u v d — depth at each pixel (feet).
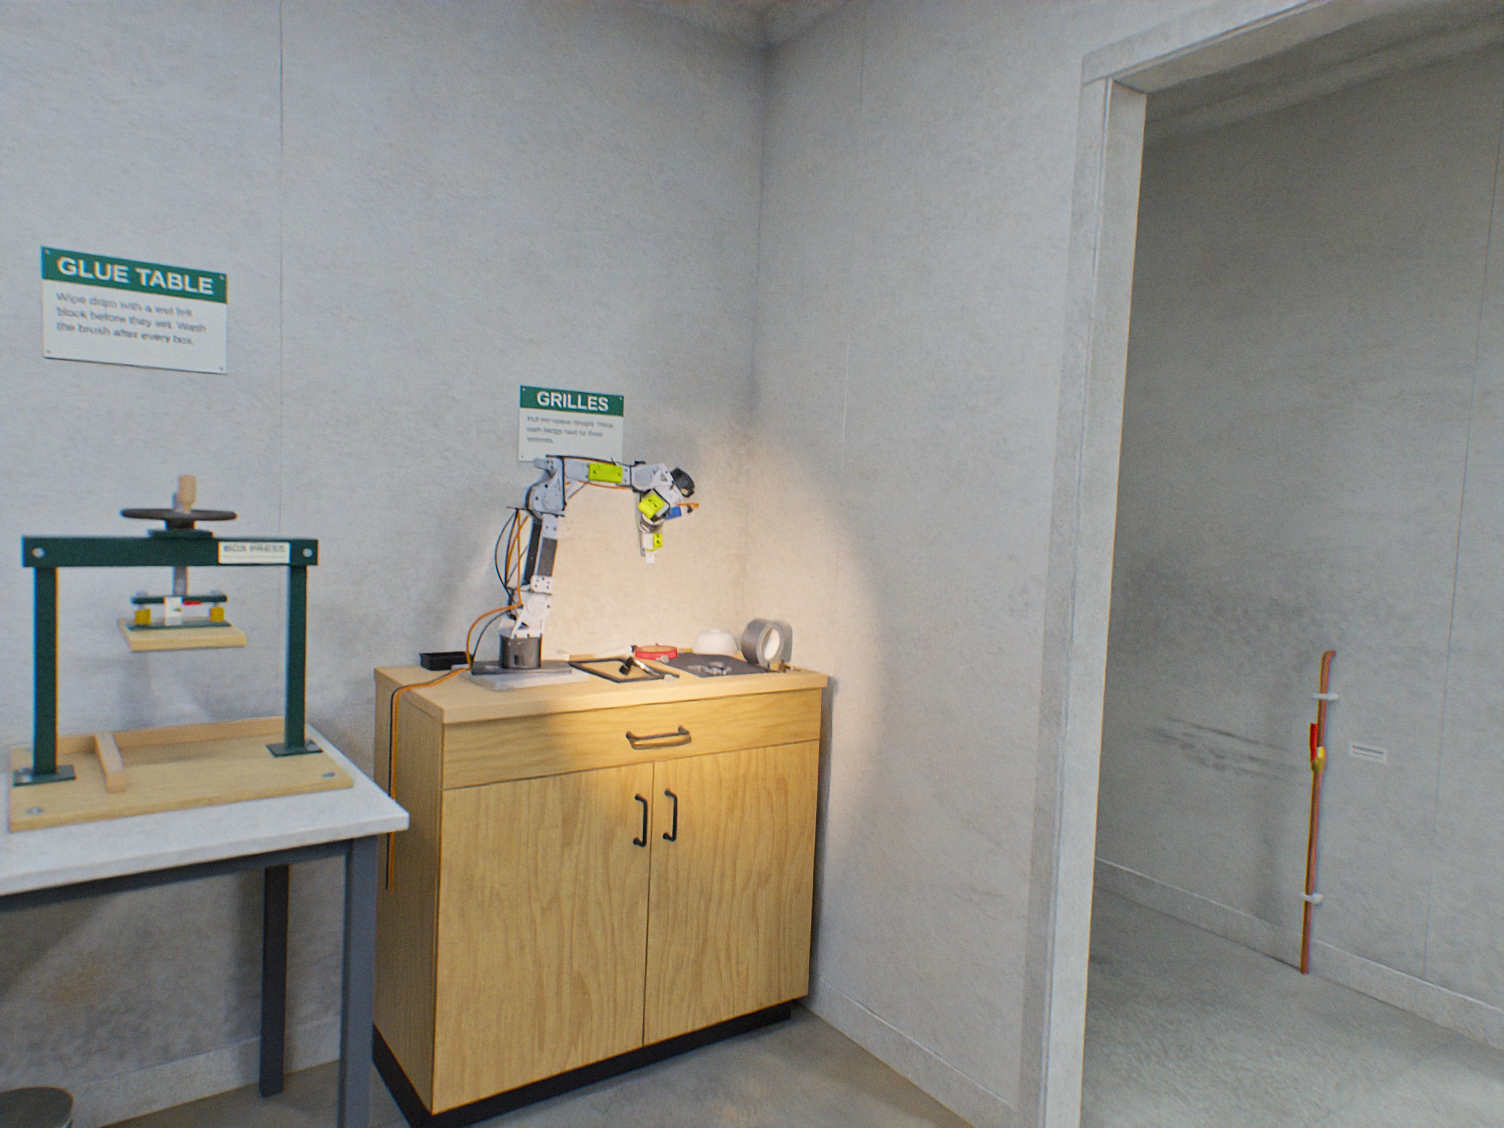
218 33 6.759
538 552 7.339
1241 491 10.389
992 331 7.040
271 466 7.122
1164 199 11.084
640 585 8.852
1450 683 8.918
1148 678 11.243
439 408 7.746
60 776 5.535
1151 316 11.204
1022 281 6.830
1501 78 8.642
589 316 8.384
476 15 7.687
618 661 8.270
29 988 6.589
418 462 7.688
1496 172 8.660
